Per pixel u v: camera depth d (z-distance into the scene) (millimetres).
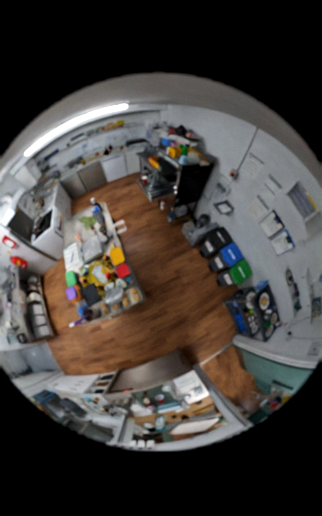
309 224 408
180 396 730
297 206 483
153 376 1034
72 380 994
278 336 852
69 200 2388
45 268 1911
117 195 2657
